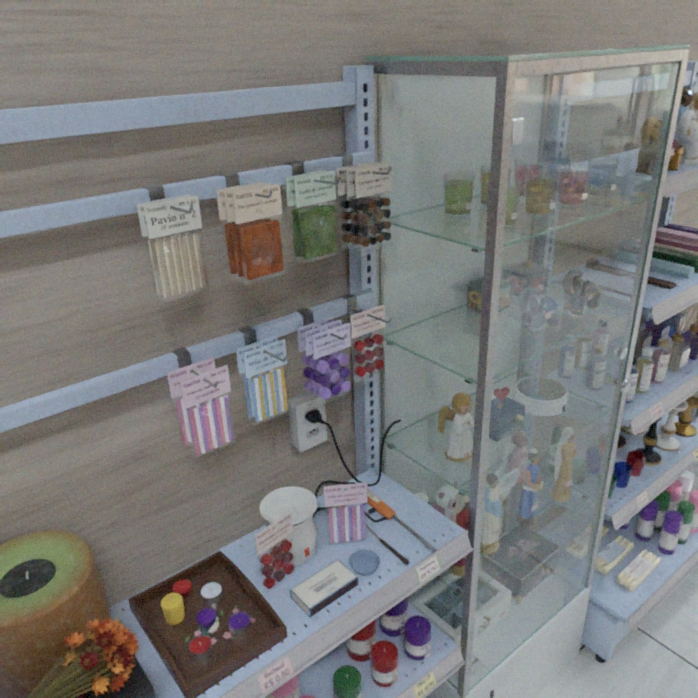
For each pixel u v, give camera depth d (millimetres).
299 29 1104
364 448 1509
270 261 1036
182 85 1008
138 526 1229
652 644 2074
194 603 1177
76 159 945
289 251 1243
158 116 953
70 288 1001
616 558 2081
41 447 1055
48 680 890
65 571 973
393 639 1509
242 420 1306
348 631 1152
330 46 1153
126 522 1208
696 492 2180
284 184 1102
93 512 1156
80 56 904
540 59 1006
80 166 952
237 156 1108
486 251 1104
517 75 982
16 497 1056
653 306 1544
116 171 987
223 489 1334
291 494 1292
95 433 1108
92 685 941
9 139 841
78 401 993
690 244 1893
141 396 1141
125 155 988
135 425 1153
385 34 1220
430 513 1386
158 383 1155
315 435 1400
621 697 1913
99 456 1128
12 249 930
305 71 1137
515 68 974
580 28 1580
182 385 1013
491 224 1077
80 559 994
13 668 924
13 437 1020
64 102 910
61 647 943
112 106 908
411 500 1427
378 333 1428
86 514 1149
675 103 1310
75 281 1002
